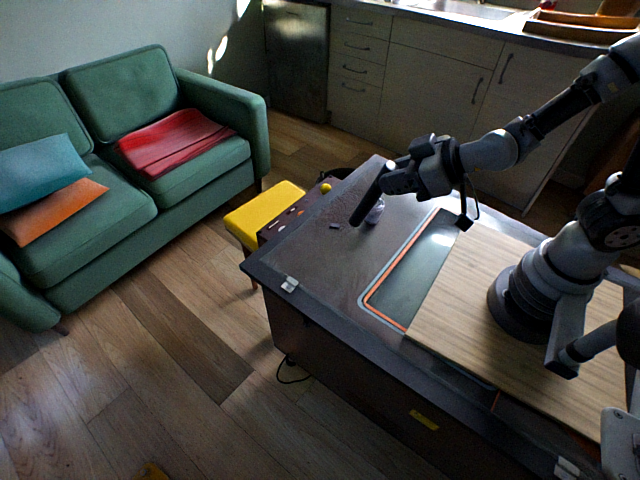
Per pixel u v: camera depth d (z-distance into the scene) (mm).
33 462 967
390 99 1929
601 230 430
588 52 1180
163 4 1592
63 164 1048
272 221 924
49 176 1009
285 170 2048
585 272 485
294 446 1028
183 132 1508
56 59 1362
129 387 1135
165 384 1152
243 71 2258
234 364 1221
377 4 1578
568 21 1380
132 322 1320
